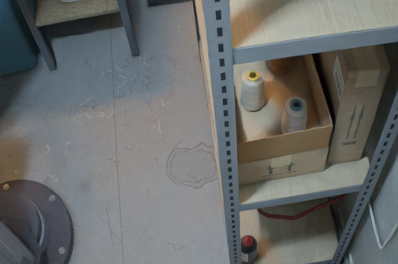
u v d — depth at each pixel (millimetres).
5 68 2575
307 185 1459
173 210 2229
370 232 1686
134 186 2291
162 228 2197
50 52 2529
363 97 1216
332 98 1315
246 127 1403
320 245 2007
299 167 1429
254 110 1408
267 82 1459
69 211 2262
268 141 1289
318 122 1393
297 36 921
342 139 1369
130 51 2611
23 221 2086
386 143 1263
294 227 2048
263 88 1364
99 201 2273
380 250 1593
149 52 2599
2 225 1738
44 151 2403
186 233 2180
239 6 960
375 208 1603
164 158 2339
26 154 2403
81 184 2315
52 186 2321
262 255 2010
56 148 2404
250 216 2084
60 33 2702
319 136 1309
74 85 2550
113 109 2471
